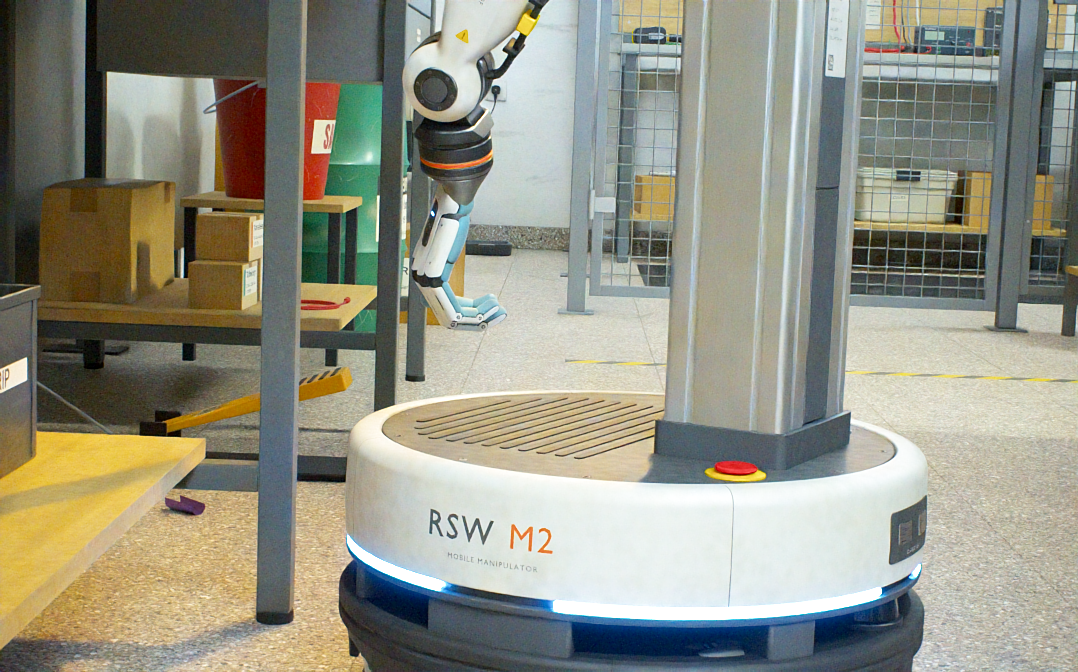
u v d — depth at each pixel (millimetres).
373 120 4229
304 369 3825
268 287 1913
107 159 3982
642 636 1523
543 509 1450
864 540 1508
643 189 6864
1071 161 6791
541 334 4577
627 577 1442
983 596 2188
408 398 3500
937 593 2194
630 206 7355
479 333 4549
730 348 1556
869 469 1553
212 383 3591
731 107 1536
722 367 1561
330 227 3844
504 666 1471
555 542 1449
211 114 5108
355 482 1609
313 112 3888
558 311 5060
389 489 1544
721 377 1563
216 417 2717
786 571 1465
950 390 3881
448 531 1492
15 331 1744
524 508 1456
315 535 2367
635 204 7061
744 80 1529
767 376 1543
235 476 1942
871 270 6952
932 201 6923
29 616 1332
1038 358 4479
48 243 3185
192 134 4863
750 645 1503
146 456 1857
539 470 1500
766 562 1456
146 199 3319
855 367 4187
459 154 1518
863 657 1520
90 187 3177
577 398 1874
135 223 3216
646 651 1488
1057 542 2490
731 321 1554
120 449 1889
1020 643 1995
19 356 1759
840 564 1492
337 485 2680
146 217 3316
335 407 3364
